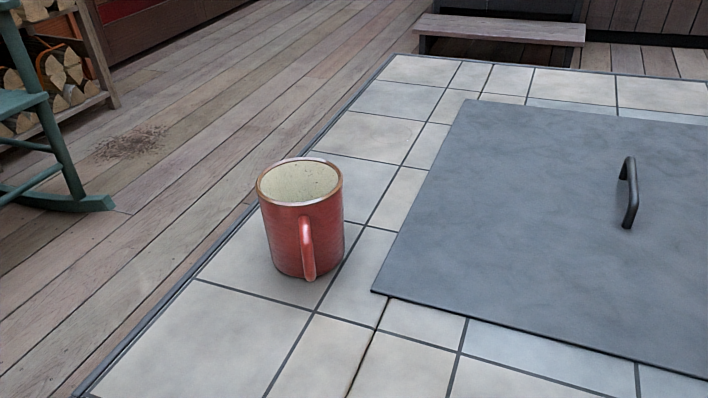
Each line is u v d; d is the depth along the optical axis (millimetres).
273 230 464
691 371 396
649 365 404
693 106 775
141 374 411
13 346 1190
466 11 2838
